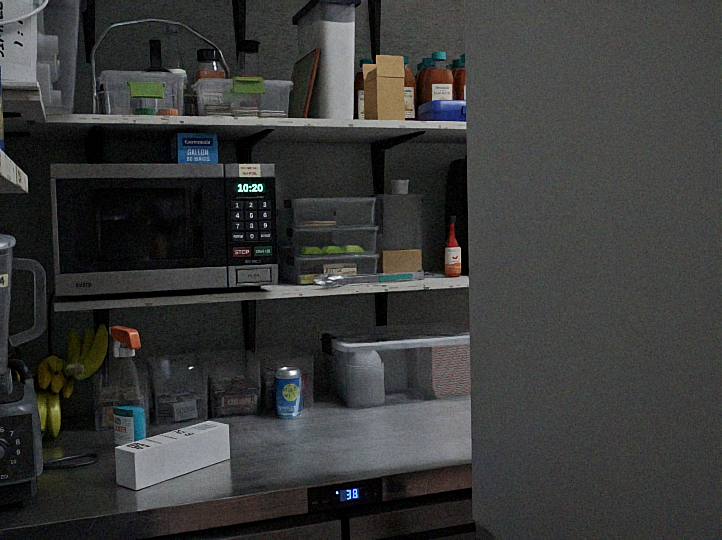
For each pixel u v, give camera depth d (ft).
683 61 2.718
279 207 7.532
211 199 5.985
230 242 6.051
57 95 5.857
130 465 4.834
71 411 6.973
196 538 4.706
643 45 2.912
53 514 4.460
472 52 4.230
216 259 6.020
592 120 3.232
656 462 2.939
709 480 2.681
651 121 2.888
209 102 6.628
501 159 3.976
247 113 6.304
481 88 4.149
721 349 2.605
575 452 3.450
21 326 6.800
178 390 6.836
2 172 1.773
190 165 5.915
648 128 2.906
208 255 5.997
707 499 2.693
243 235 6.077
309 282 6.706
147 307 7.155
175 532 4.577
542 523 3.740
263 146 7.451
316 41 6.449
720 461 2.629
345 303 7.806
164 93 6.428
